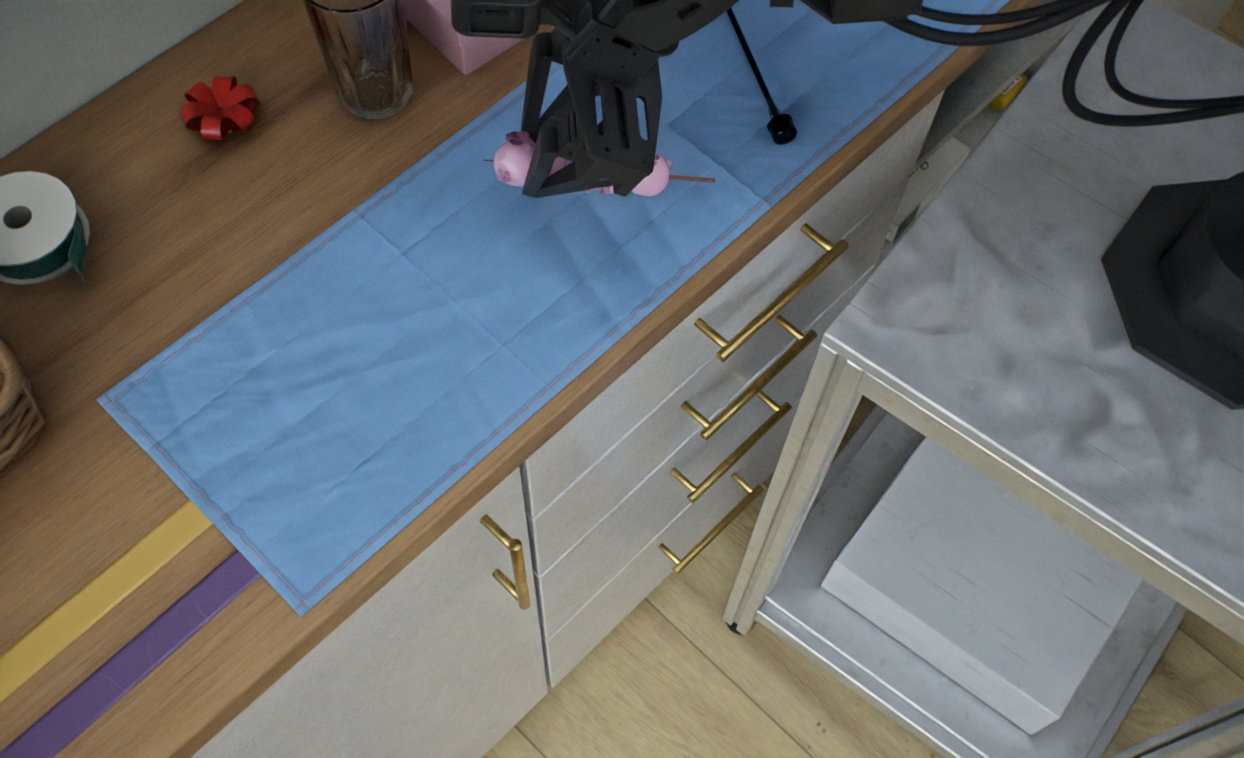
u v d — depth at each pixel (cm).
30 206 87.5
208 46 97.9
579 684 166.2
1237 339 93.7
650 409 104.1
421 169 93.1
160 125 94.3
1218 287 91.4
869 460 165.4
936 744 151.1
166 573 78.8
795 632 155.9
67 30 89.8
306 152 93.6
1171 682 168.5
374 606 85.9
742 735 163.8
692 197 92.6
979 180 102.8
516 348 86.5
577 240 90.6
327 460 82.4
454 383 85.1
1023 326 96.7
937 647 147.9
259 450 82.6
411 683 106.0
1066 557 149.4
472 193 92.2
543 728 163.5
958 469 154.2
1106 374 95.0
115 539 79.7
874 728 164.7
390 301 87.9
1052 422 93.1
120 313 87.0
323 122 94.9
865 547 149.3
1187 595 91.1
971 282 98.3
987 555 149.3
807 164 94.2
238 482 81.5
